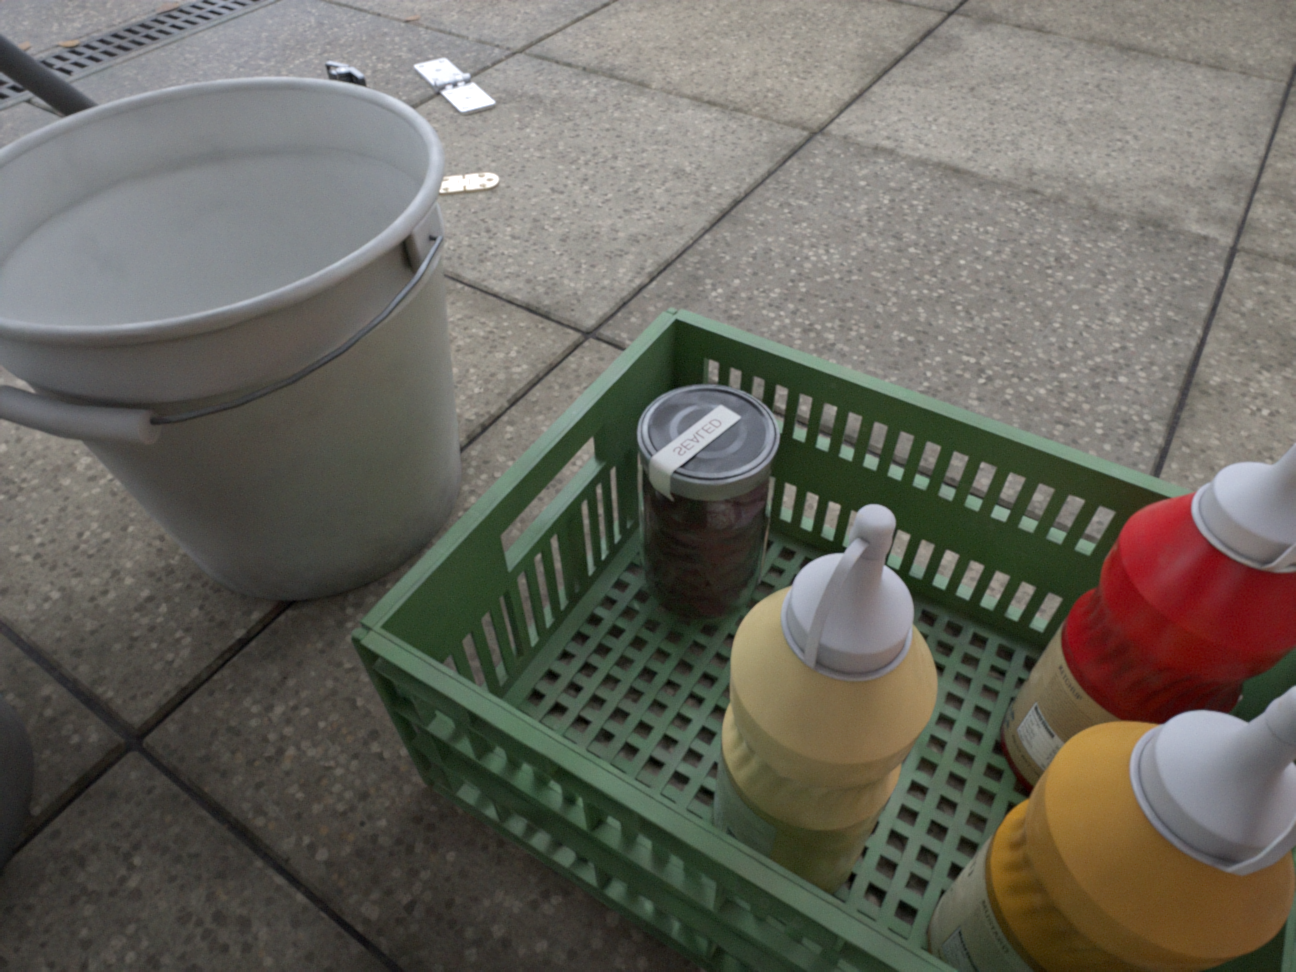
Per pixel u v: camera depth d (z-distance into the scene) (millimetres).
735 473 478
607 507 580
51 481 698
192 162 604
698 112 1140
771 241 925
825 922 311
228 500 512
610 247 921
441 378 578
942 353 794
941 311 838
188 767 531
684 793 509
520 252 917
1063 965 331
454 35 1341
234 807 514
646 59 1261
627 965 454
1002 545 534
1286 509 333
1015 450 482
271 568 577
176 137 588
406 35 1336
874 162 1042
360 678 572
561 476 695
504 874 486
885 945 306
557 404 753
